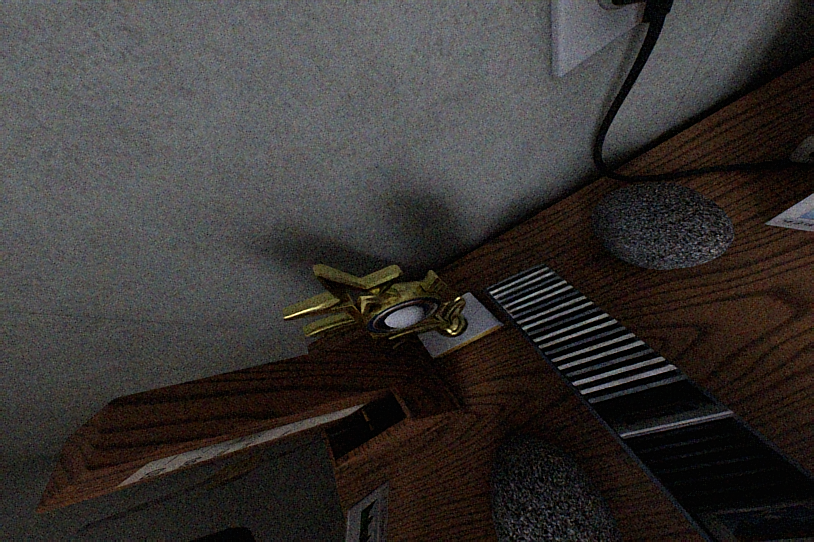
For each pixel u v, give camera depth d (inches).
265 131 4.82
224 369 13.89
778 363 5.35
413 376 8.10
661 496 5.32
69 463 3.29
